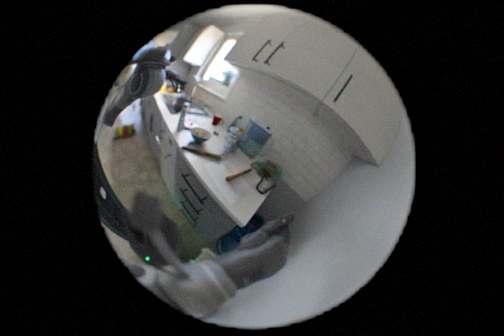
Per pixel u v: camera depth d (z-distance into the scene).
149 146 1.102
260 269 0.080
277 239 0.114
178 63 0.805
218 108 0.987
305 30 0.168
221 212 0.415
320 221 0.457
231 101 0.893
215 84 0.996
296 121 0.690
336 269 0.148
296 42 0.252
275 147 0.824
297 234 0.538
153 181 0.871
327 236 0.326
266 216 1.065
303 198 0.814
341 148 0.576
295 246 0.450
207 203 0.454
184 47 0.602
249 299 0.222
